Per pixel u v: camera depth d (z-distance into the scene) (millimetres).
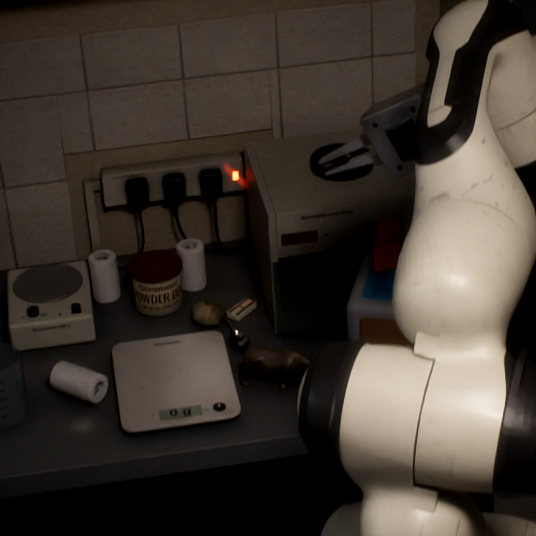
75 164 2400
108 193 2396
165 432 2080
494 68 1406
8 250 2455
